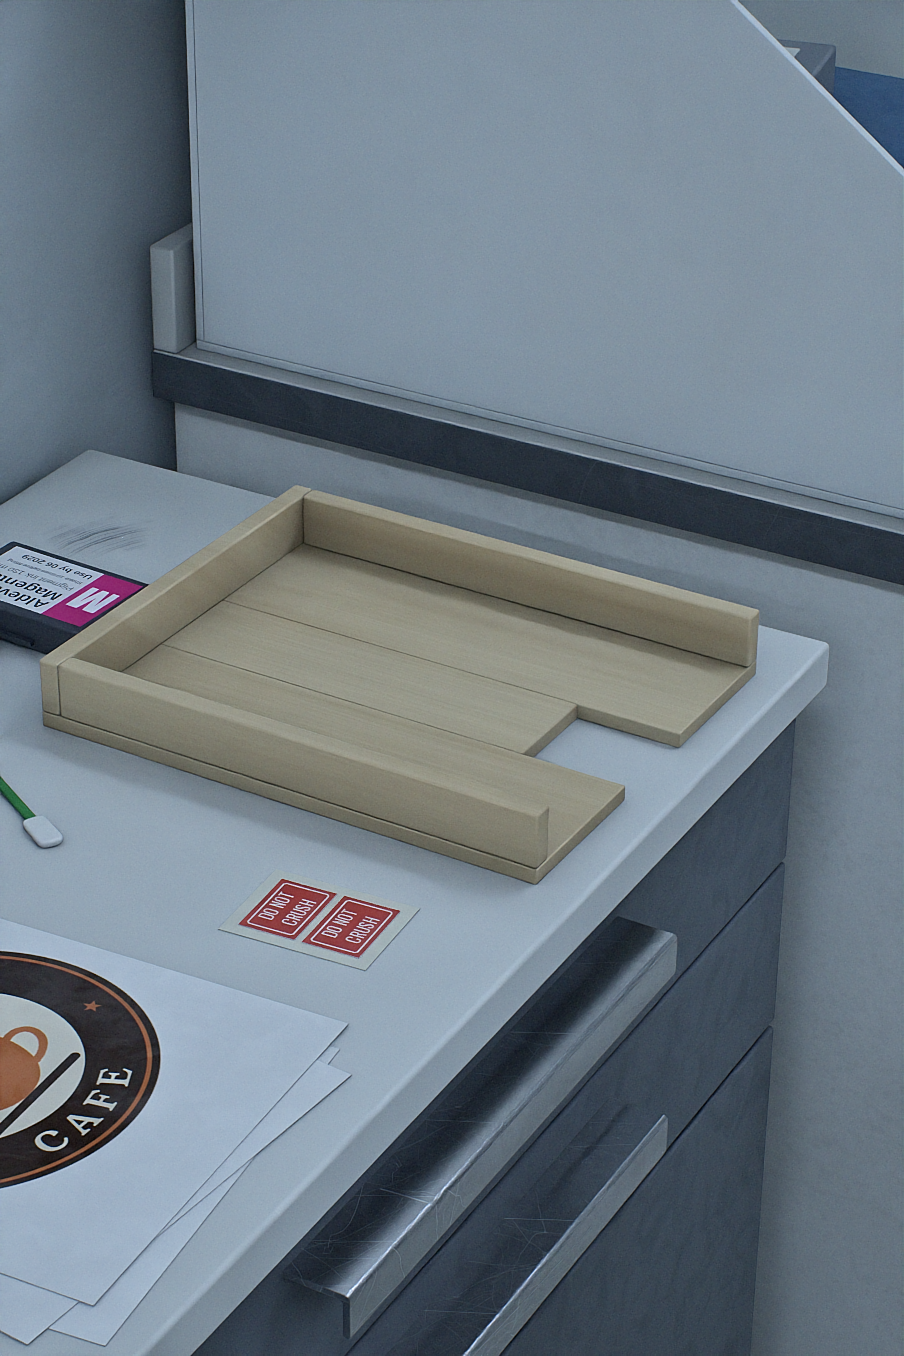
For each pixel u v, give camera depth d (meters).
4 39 1.817
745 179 1.751
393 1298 1.478
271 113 1.892
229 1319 1.330
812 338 1.773
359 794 1.567
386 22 1.824
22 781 1.614
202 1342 1.283
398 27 1.822
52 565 1.776
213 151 1.925
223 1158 1.343
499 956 1.480
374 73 1.843
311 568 1.803
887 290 1.737
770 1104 2.022
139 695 1.617
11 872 1.539
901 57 2.236
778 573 1.846
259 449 2.001
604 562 1.905
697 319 1.805
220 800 1.599
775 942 1.840
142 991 1.449
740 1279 1.942
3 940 1.485
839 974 1.949
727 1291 1.925
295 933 1.493
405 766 1.552
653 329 1.823
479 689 1.683
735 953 1.783
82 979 1.457
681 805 1.609
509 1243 1.558
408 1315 1.499
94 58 1.900
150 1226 1.303
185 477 1.927
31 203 1.881
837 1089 1.989
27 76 1.845
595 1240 1.704
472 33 1.799
